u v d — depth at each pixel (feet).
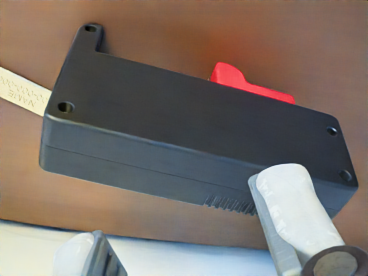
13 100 0.663
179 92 0.521
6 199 0.836
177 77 0.541
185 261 0.941
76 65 0.501
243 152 0.481
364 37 0.581
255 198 0.321
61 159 0.470
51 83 0.646
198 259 0.949
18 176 0.788
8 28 0.582
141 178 0.487
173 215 0.852
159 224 0.873
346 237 0.898
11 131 0.713
